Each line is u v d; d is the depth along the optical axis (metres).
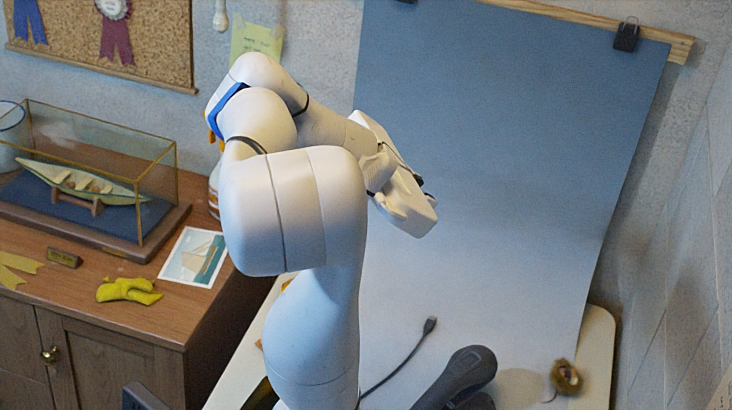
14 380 1.619
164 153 1.502
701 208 1.187
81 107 1.761
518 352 1.499
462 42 1.393
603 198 1.480
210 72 1.612
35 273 1.465
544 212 1.533
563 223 1.534
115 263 1.509
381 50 1.445
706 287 1.045
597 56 1.337
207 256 1.547
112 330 1.430
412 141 1.531
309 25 1.490
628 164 1.429
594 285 1.632
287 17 1.494
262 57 0.893
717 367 0.907
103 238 1.526
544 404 1.410
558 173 1.479
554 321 1.546
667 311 1.247
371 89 1.495
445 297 1.575
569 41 1.337
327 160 0.609
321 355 0.724
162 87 1.646
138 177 1.438
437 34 1.398
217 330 1.561
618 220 1.531
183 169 1.776
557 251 1.560
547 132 1.440
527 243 1.570
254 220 0.586
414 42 1.418
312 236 0.597
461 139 1.498
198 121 1.689
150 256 1.517
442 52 1.414
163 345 1.390
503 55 1.384
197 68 1.615
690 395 0.986
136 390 0.908
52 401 1.621
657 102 1.380
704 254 1.100
